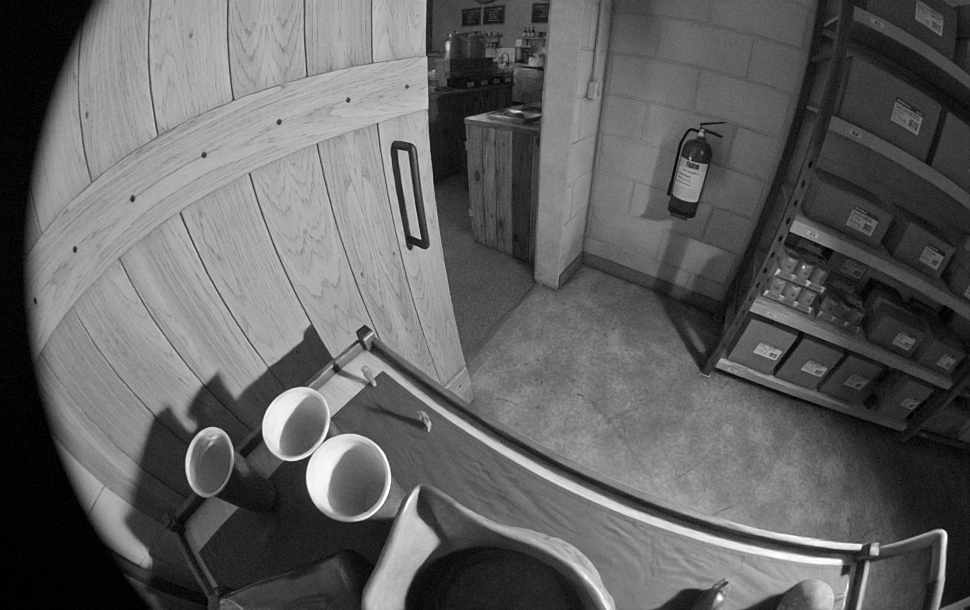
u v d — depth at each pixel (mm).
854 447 1126
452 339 1059
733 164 1463
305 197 461
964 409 830
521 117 1839
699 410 1386
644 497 325
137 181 154
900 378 1058
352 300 636
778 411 1363
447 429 394
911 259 840
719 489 1062
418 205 653
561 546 227
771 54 1097
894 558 538
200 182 260
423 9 500
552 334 1720
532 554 161
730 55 1194
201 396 306
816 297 1238
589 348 1663
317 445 238
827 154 1190
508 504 322
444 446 373
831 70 683
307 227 484
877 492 880
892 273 857
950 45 368
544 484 348
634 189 1797
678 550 278
